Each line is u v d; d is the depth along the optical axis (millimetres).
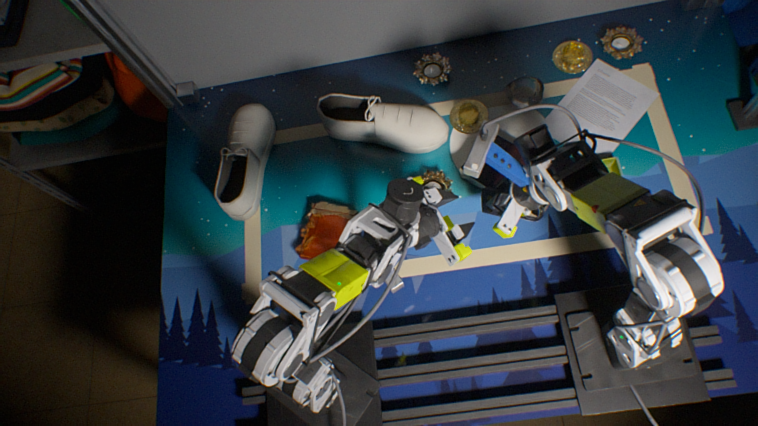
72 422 1954
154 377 1967
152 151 1955
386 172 1169
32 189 2332
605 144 1117
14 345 2092
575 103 1159
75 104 1556
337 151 1205
